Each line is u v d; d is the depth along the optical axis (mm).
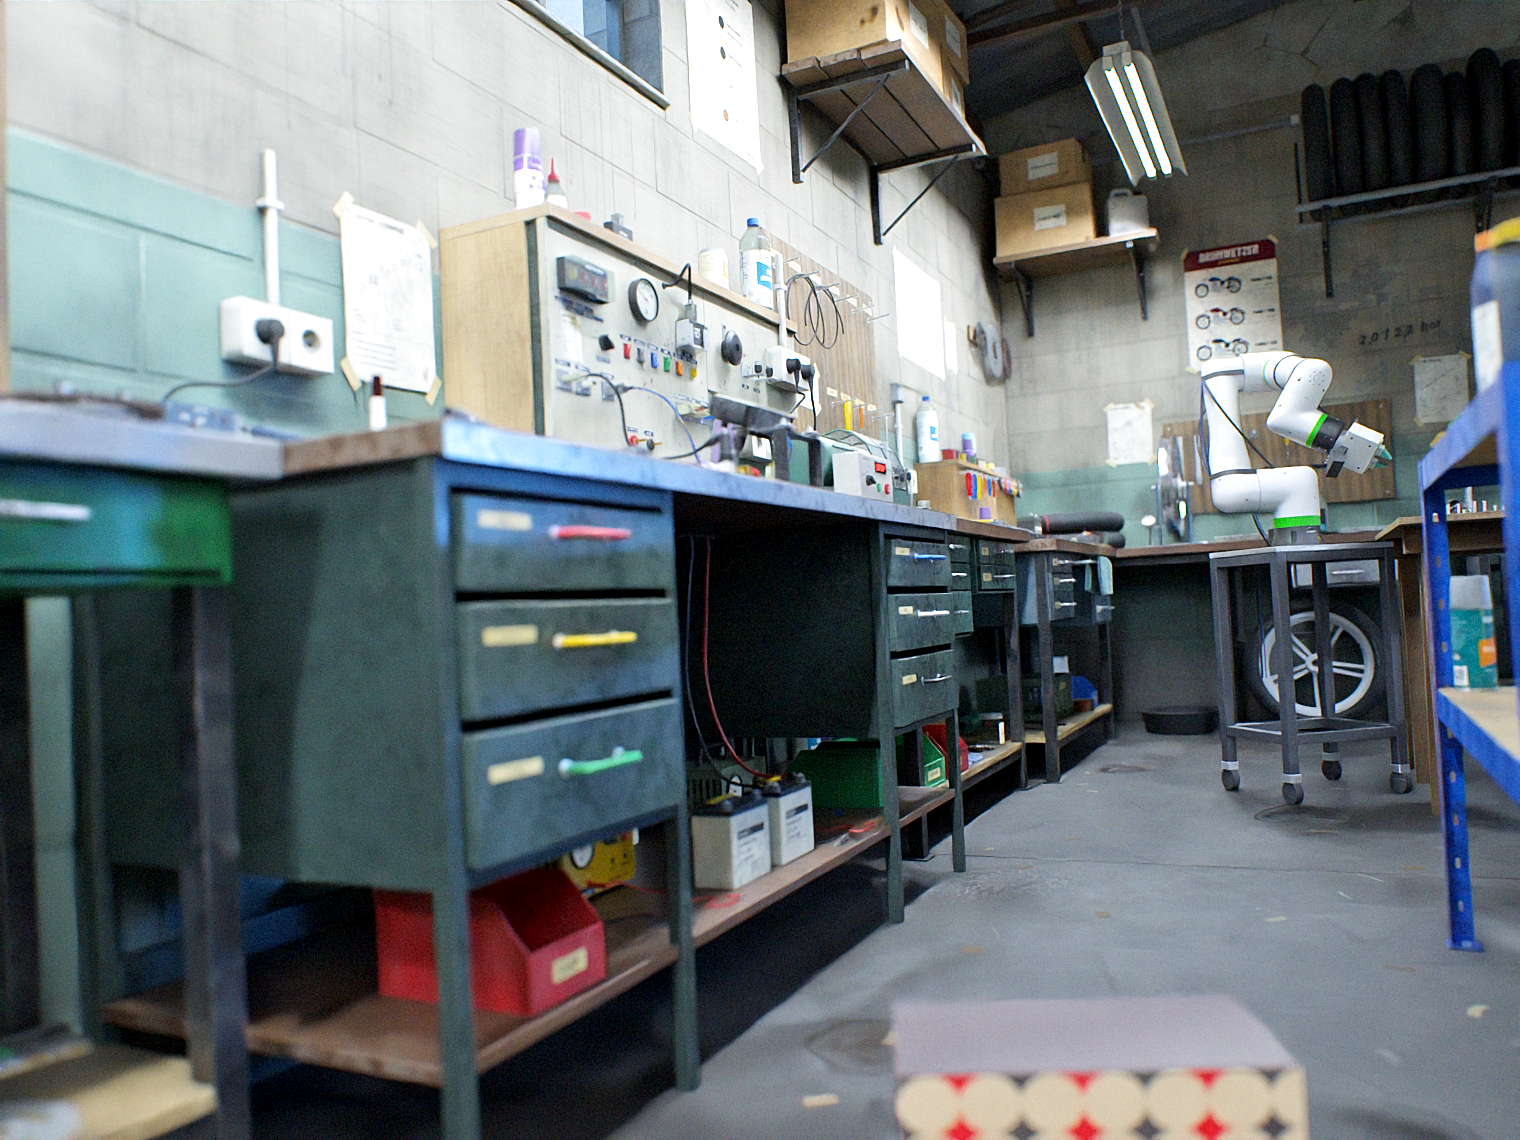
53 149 1442
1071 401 5832
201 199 1639
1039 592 3968
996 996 1843
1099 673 5759
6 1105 1073
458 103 2169
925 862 2834
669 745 1507
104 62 1513
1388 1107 1368
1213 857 2717
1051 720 3946
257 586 1285
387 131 1992
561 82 2484
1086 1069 990
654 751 1473
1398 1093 1404
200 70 1650
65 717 1415
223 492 1162
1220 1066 979
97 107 1501
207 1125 1108
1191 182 5580
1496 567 4806
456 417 1184
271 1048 1251
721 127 3171
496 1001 1308
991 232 5944
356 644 1216
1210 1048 1019
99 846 1397
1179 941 2078
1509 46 5000
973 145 4107
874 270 4258
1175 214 5614
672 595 1566
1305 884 2422
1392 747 3388
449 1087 1138
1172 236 5619
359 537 1216
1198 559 5024
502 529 1225
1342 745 4458
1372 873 2484
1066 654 5832
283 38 1793
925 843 2871
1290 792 3305
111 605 1401
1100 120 5795
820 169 3827
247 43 1729
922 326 4739
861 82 3517
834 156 3954
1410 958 1906
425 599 1156
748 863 1873
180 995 1416
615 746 1393
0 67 1368
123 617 1390
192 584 1134
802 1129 1404
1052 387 5875
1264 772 3917
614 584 1413
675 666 1534
